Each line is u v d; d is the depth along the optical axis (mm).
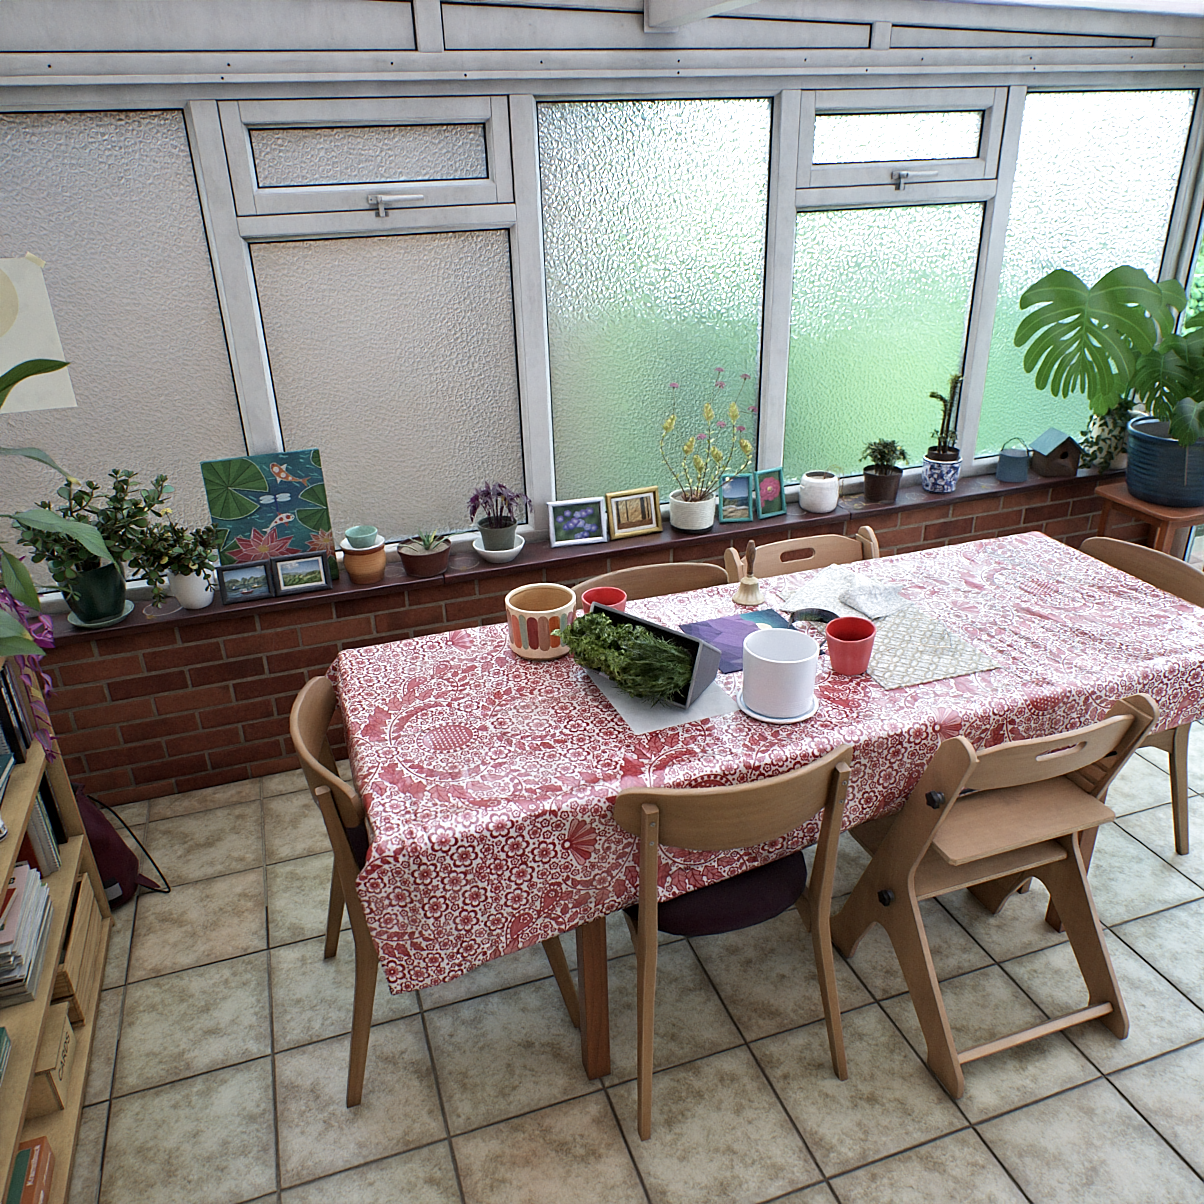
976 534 3671
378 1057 2129
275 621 2921
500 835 1678
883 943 2385
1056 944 2368
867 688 2032
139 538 2716
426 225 2741
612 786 1737
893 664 2114
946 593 2443
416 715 1991
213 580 2833
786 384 3324
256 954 2417
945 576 2538
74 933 2219
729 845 1731
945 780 1835
